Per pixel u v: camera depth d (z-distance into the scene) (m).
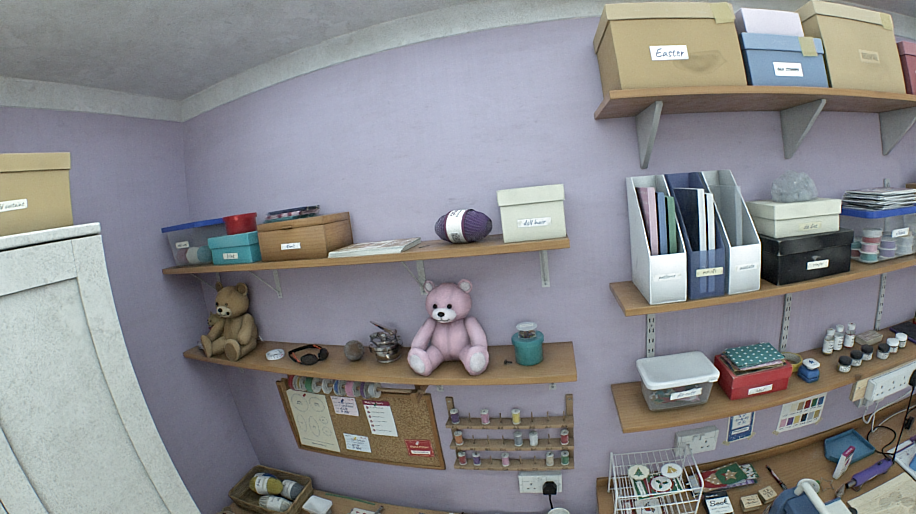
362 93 1.030
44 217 0.393
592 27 0.899
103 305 0.463
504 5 0.911
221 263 0.993
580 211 0.969
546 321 1.021
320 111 1.060
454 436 1.107
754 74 0.637
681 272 0.725
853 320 0.841
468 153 1.000
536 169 0.975
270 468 1.260
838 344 0.799
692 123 0.886
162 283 1.053
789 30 0.610
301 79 1.059
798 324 0.886
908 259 0.599
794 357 0.844
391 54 1.001
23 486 0.191
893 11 0.636
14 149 0.485
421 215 1.044
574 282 0.994
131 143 0.935
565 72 0.929
